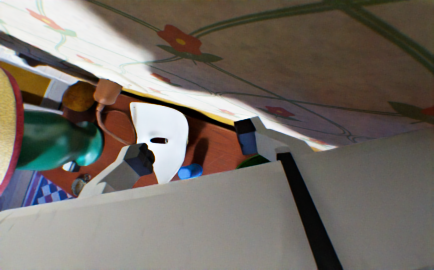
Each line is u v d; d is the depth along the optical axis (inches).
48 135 10.85
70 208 2.47
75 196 16.08
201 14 2.13
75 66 10.95
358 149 2.07
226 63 3.31
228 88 4.82
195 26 2.43
